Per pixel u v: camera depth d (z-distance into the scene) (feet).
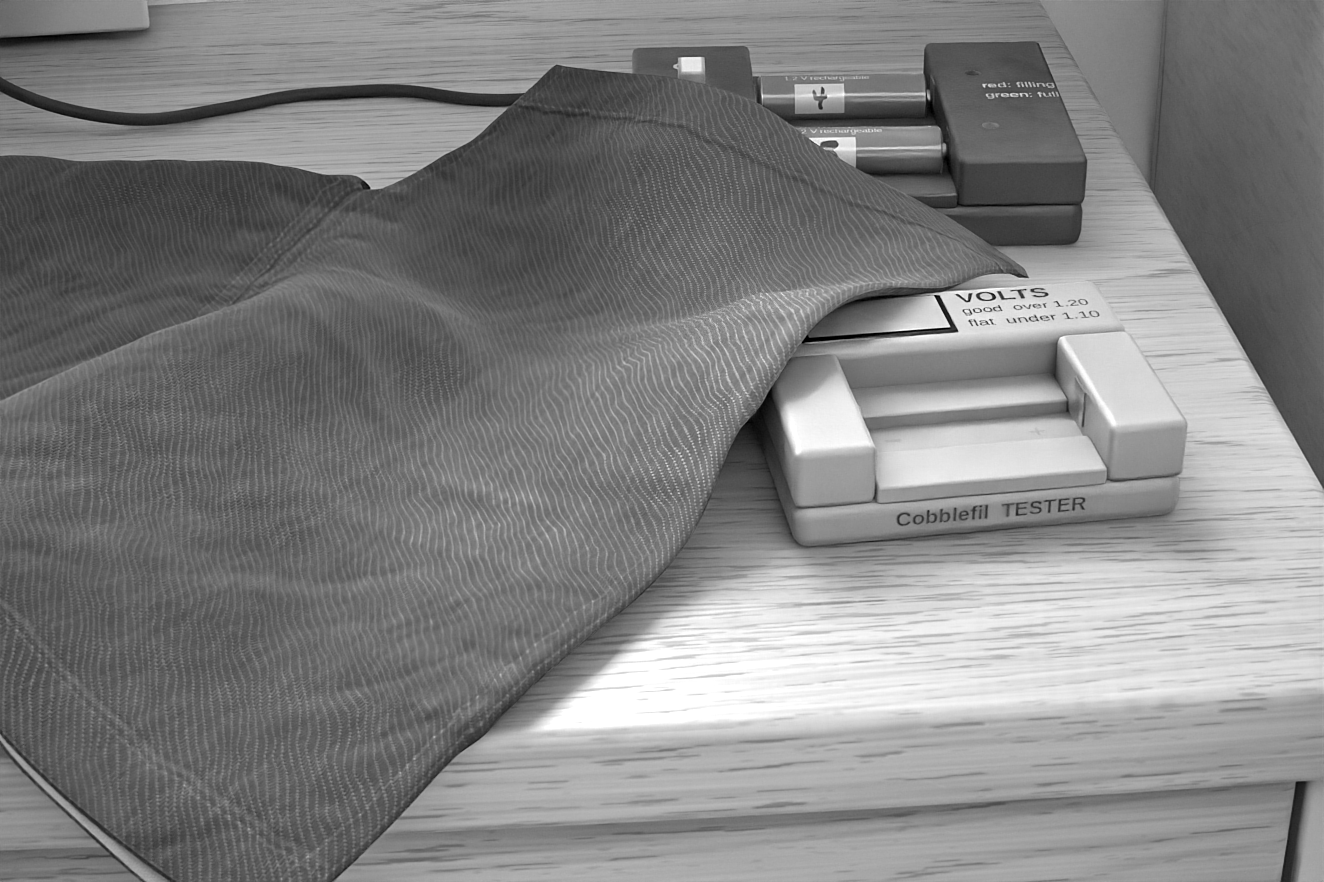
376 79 2.662
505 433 1.959
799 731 1.658
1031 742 1.673
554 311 2.154
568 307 2.159
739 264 2.154
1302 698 1.674
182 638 1.683
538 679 1.667
